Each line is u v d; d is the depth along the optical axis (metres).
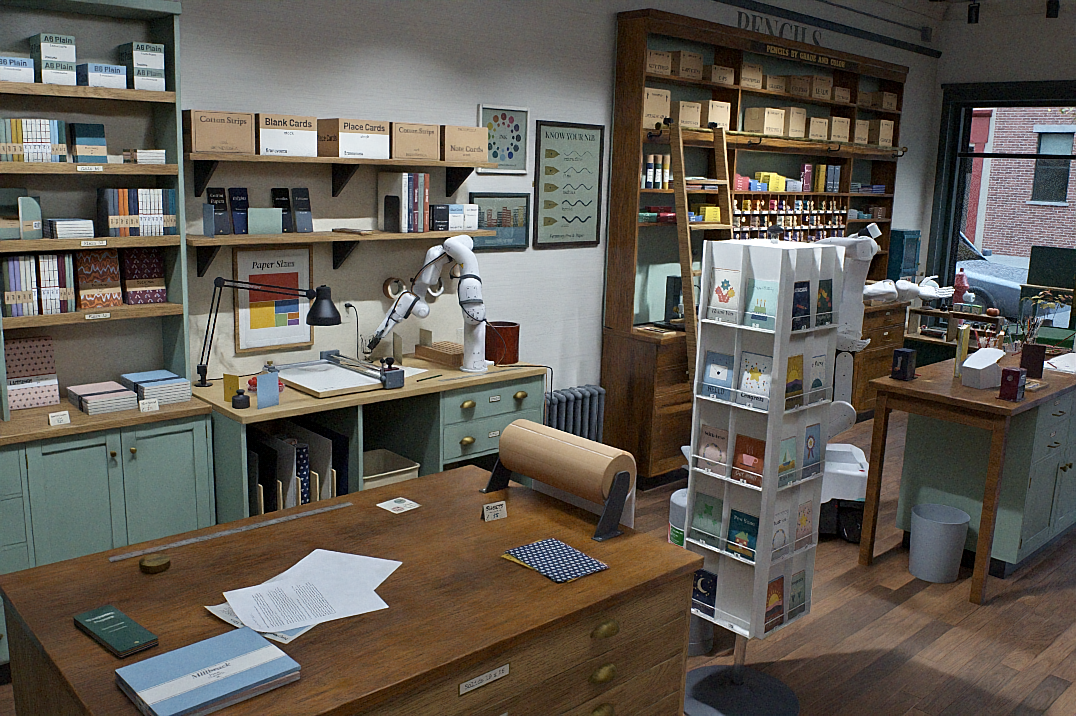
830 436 4.722
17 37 3.151
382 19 4.148
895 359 4.278
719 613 3.054
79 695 1.505
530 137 4.854
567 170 5.060
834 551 4.550
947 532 4.143
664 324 5.488
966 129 8.040
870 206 7.136
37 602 1.816
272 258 3.935
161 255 3.553
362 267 4.255
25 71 3.010
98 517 3.231
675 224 5.402
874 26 7.000
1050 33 7.103
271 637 1.723
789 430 2.895
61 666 1.588
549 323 5.170
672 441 5.412
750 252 2.820
